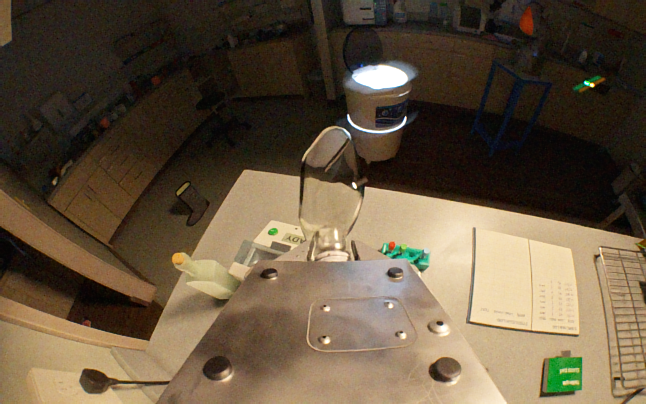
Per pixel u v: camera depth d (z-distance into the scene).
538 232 0.374
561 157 1.482
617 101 0.898
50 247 0.638
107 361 0.237
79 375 0.136
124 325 1.214
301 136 2.215
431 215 0.467
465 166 1.639
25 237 0.502
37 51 0.805
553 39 1.232
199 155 2.376
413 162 1.758
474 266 0.372
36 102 0.969
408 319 0.051
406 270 0.079
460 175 1.592
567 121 1.428
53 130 1.221
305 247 0.154
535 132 1.754
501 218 0.421
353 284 0.072
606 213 1.000
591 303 0.232
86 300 1.372
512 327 0.276
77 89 1.357
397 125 1.398
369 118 1.347
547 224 0.377
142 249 1.662
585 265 0.284
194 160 2.335
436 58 1.705
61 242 0.704
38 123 1.004
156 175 2.227
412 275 0.075
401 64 1.896
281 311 0.058
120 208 1.784
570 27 0.982
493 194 1.425
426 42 1.599
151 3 1.756
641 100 0.688
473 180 1.539
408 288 0.067
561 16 0.999
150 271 1.505
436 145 1.841
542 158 1.527
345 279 0.076
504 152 1.657
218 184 1.992
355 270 0.083
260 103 2.892
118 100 1.884
